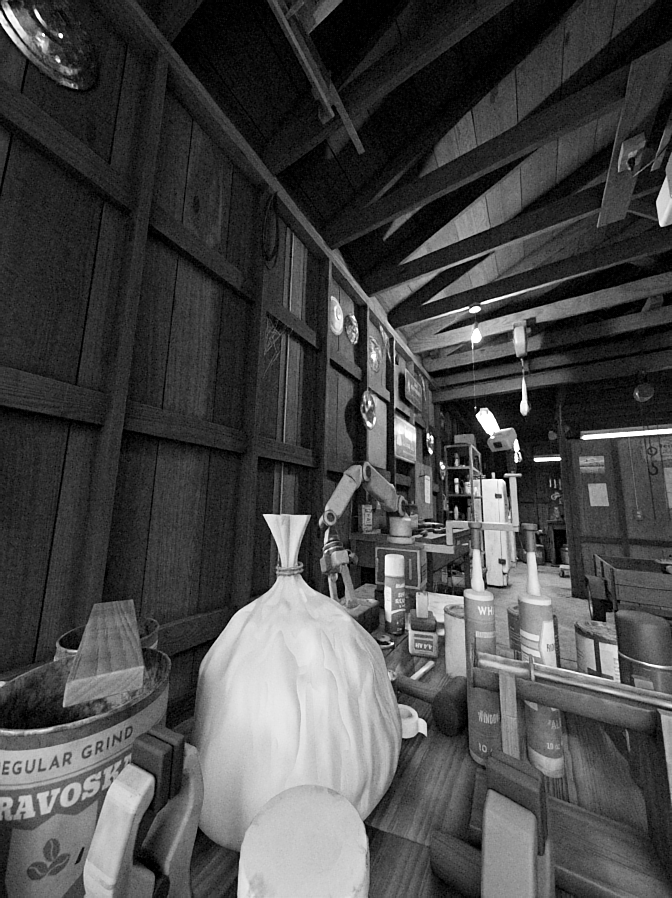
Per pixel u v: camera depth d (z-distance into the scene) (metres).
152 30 1.219
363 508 2.243
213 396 1.455
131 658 0.321
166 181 1.324
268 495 1.716
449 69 1.774
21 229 0.926
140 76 1.258
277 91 1.640
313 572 1.959
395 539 1.345
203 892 0.324
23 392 0.874
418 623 0.863
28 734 0.257
